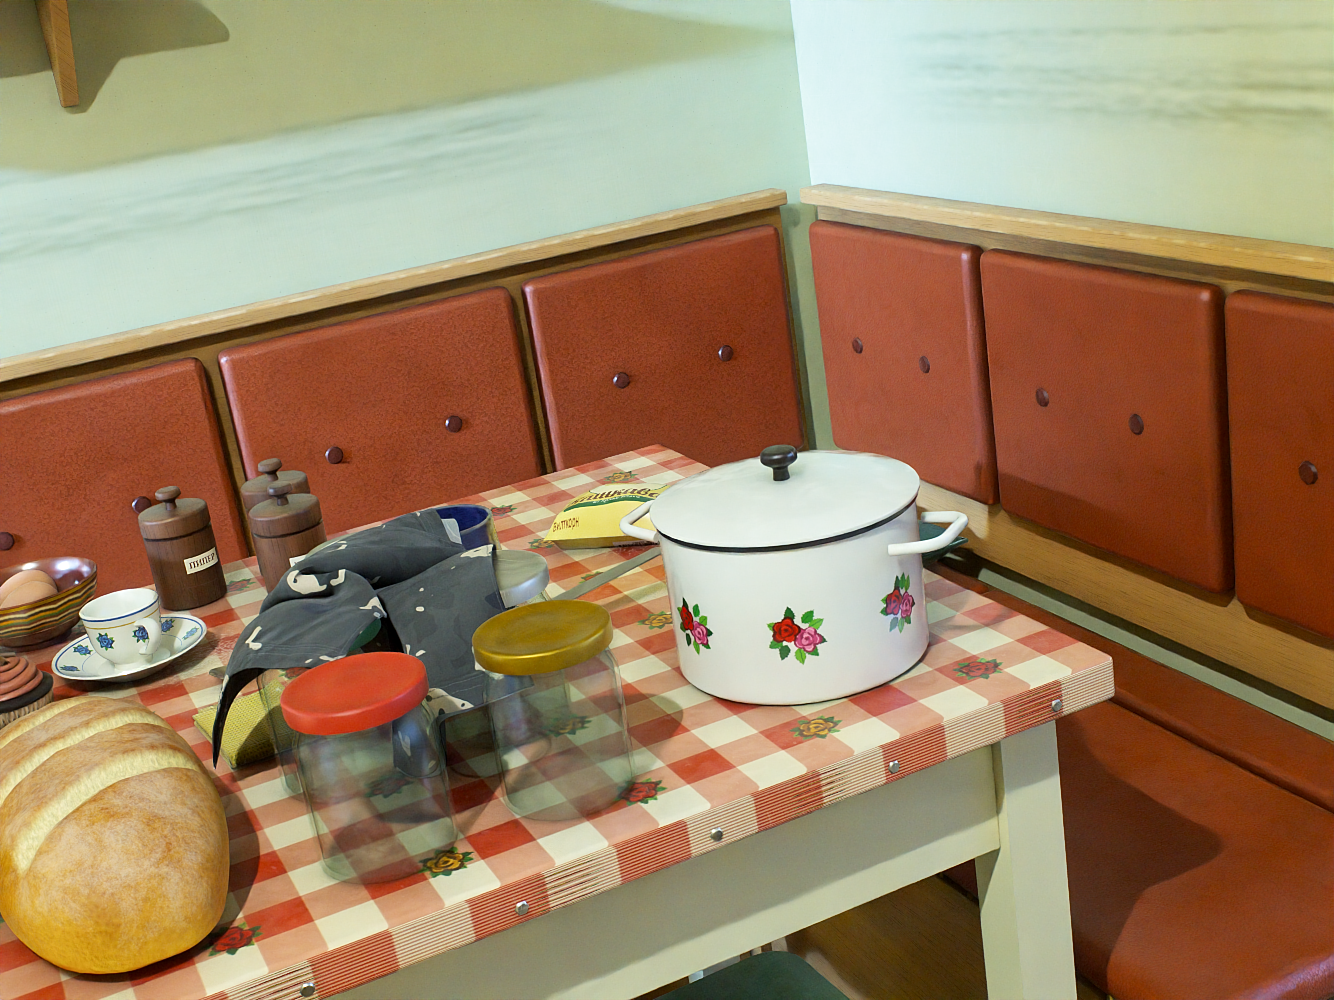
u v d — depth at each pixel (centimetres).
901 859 111.8
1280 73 147.8
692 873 104.8
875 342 209.2
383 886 95.9
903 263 198.6
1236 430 154.9
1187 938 128.2
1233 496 157.8
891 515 108.2
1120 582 182.2
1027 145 182.6
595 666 120.8
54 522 187.8
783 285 221.0
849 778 103.3
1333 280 140.7
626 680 117.7
